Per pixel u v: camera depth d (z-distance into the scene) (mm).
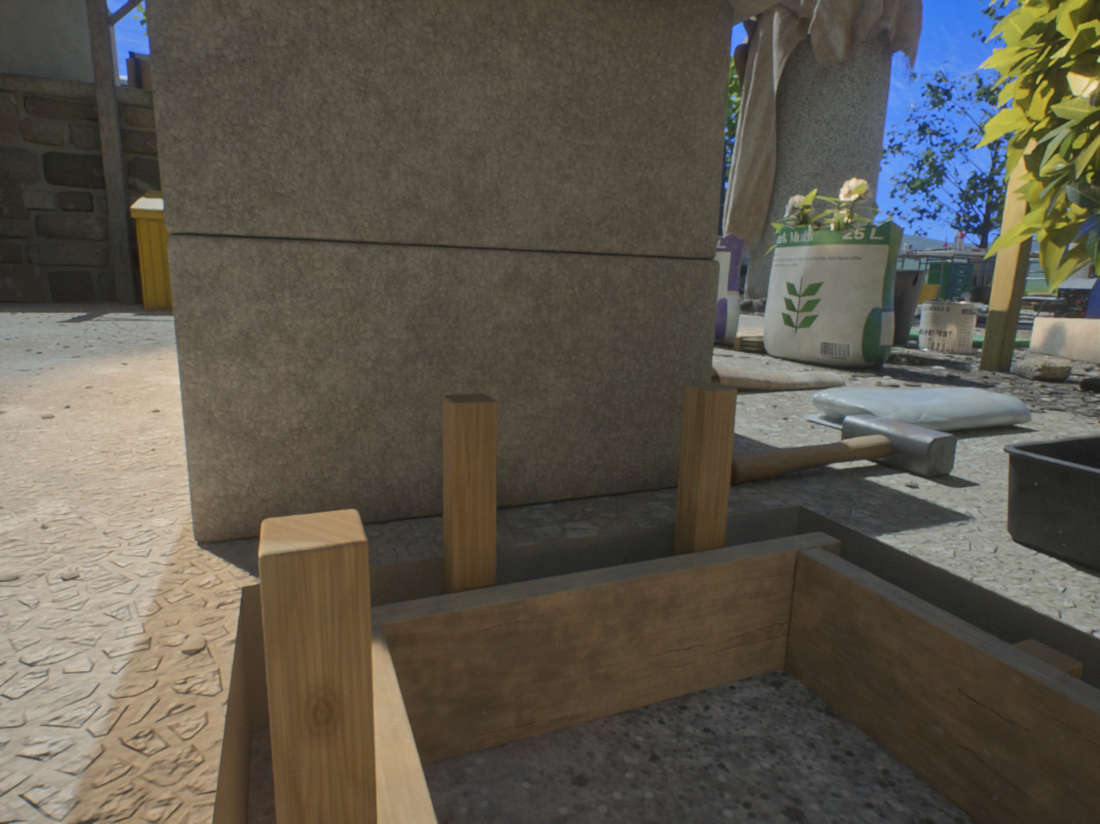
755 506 564
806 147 4875
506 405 521
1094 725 300
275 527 183
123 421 807
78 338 1720
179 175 404
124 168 3306
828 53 4503
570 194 507
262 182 422
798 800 368
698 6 519
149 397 962
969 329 2017
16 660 314
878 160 4978
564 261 516
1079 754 306
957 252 8559
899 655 396
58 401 915
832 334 1532
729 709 445
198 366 428
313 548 171
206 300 422
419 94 449
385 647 334
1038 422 971
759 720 435
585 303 531
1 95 3047
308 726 179
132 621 351
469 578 398
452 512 387
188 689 296
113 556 430
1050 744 318
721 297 2014
